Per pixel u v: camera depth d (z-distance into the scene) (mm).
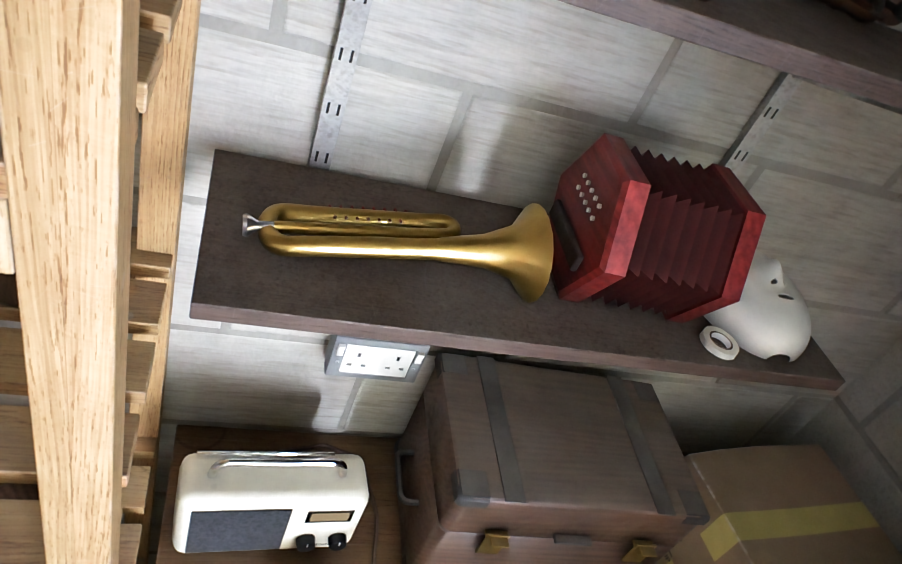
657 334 773
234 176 733
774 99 836
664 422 1097
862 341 1256
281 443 1139
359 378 1104
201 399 1075
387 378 1044
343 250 653
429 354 1090
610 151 705
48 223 298
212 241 644
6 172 279
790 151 916
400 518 1093
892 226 1053
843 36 614
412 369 1036
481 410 984
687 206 687
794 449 1254
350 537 1010
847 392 1360
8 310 682
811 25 600
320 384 1096
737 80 826
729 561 1058
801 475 1208
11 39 243
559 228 767
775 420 1406
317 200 750
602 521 944
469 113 799
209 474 879
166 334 903
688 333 796
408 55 739
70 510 451
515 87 786
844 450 1349
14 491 728
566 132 839
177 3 449
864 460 1307
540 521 925
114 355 360
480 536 935
